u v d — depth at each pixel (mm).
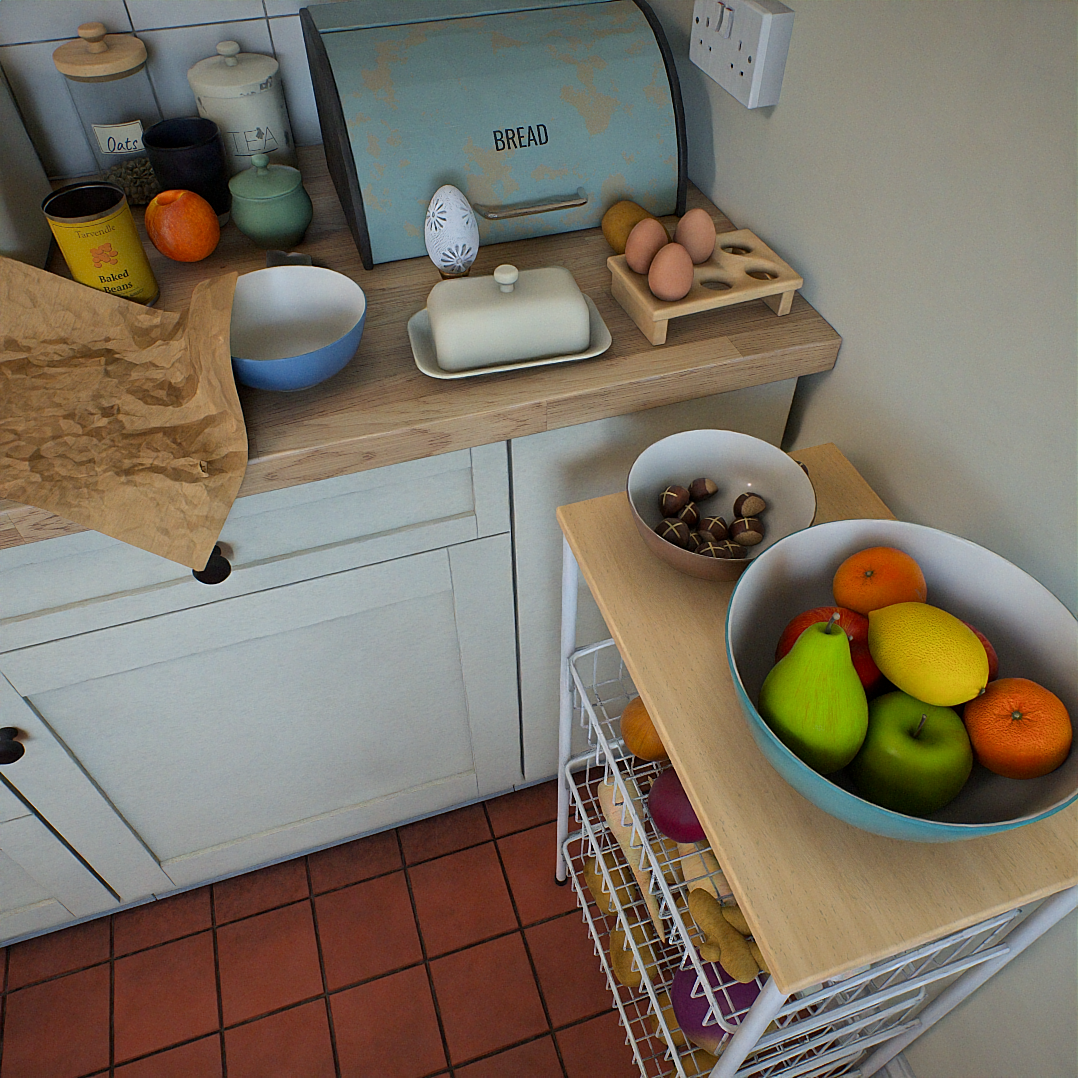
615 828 1092
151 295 905
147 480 731
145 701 967
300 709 1067
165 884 1247
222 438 758
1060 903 669
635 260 859
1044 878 566
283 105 1039
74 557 796
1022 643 616
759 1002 587
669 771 867
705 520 743
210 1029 1274
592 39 960
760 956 776
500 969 1328
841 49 774
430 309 820
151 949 1349
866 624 602
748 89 869
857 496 802
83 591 828
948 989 854
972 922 555
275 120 1029
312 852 1450
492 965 1332
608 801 1103
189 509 728
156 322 869
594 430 878
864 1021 880
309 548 880
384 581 939
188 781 1100
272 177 939
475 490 885
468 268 900
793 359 867
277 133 1039
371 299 916
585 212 992
